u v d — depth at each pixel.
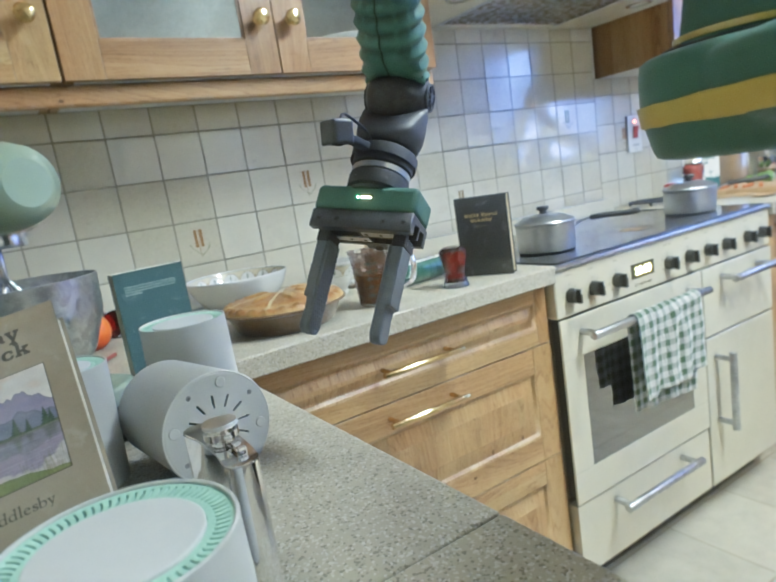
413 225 0.577
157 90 1.189
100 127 1.403
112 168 1.424
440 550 0.407
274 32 1.287
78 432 0.466
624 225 1.880
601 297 1.500
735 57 0.416
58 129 1.357
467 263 1.410
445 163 1.960
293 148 1.668
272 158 1.637
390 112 0.628
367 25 0.575
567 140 2.264
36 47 1.055
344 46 1.380
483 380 1.337
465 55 1.971
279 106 1.637
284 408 0.725
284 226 1.671
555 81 2.206
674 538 1.787
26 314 0.529
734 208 1.878
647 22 2.115
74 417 0.473
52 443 0.460
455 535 0.421
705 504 1.928
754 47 0.399
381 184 0.596
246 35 1.255
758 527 1.782
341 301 1.353
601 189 2.391
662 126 0.512
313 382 1.115
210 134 1.542
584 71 2.285
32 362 0.501
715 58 0.437
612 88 2.380
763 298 1.928
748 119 0.449
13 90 1.060
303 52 1.326
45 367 0.499
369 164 0.601
